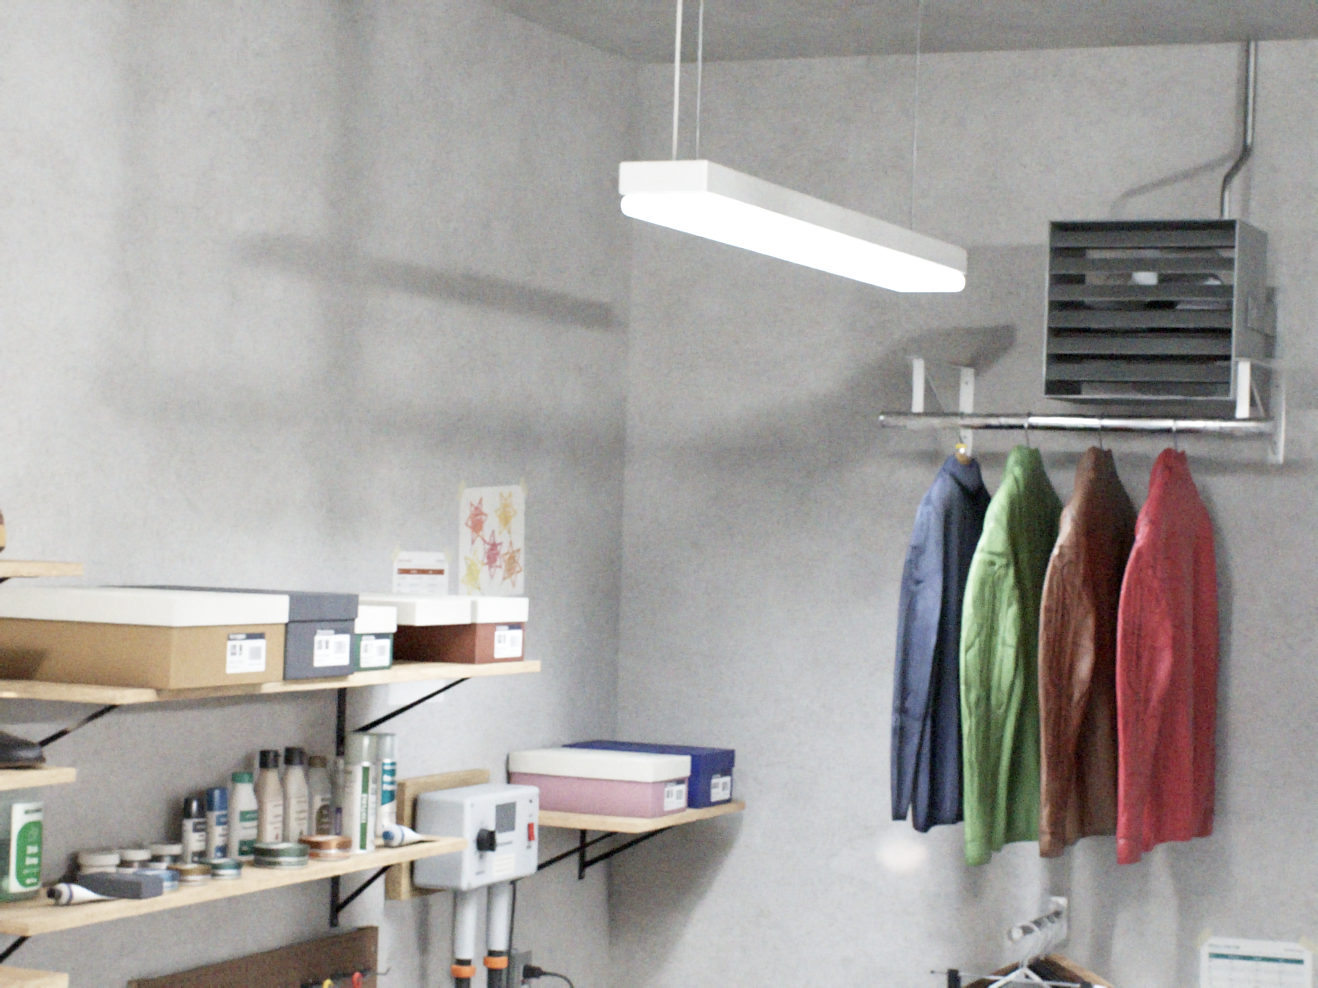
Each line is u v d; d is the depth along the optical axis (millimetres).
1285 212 5539
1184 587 5201
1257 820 5533
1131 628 5012
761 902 5948
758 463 5974
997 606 5160
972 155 5800
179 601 3865
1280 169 5545
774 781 5942
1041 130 5742
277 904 4827
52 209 4187
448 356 5343
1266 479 5542
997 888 5742
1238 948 5541
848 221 4503
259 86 4704
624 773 5497
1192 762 5223
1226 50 5593
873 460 5871
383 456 5124
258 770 4759
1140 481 5643
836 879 5882
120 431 4362
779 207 4224
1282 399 5530
